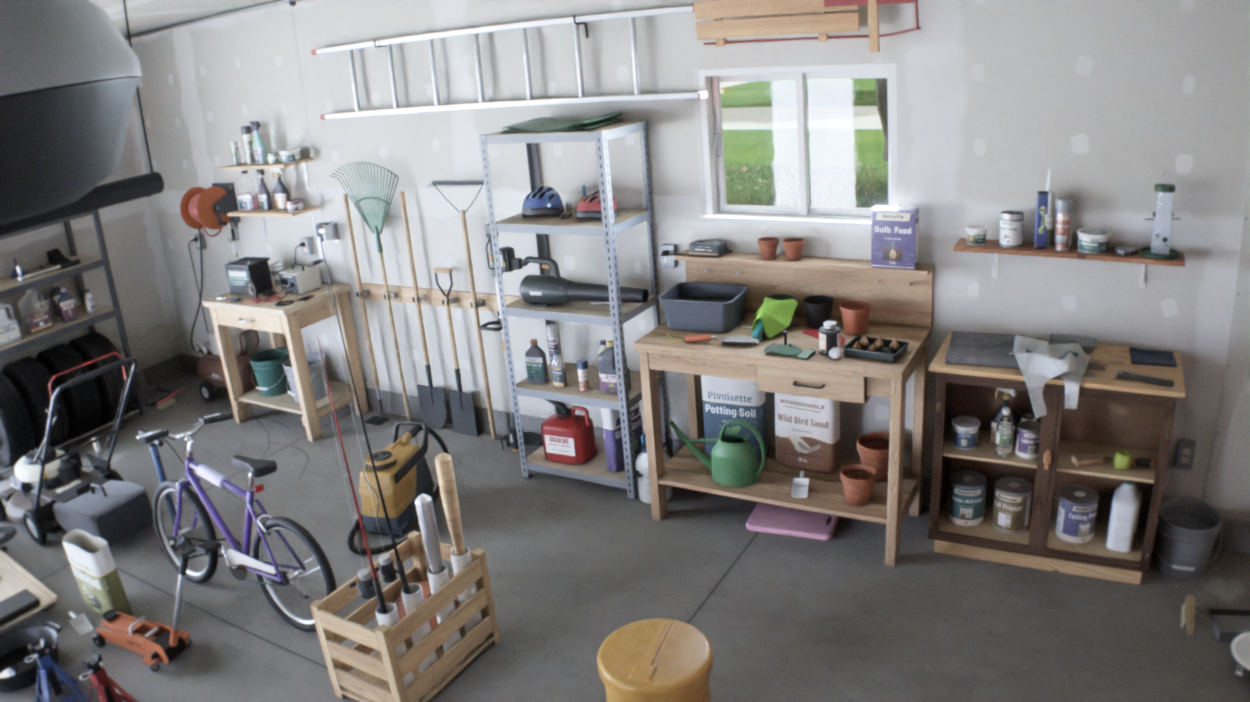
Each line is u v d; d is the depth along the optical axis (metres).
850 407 4.170
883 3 3.393
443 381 5.414
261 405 6.043
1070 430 3.577
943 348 3.615
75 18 0.960
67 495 4.321
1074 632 3.153
